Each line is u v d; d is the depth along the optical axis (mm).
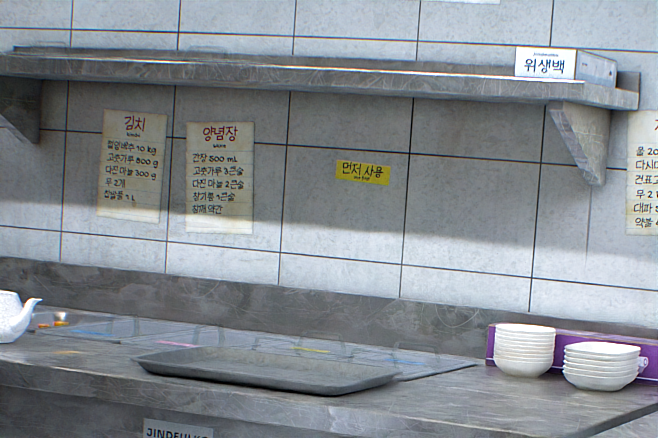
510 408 2410
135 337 2905
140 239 3263
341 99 3052
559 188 2902
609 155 2859
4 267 3378
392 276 3052
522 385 2666
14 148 3362
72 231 3327
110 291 3278
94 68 2920
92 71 2922
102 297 3288
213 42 3146
